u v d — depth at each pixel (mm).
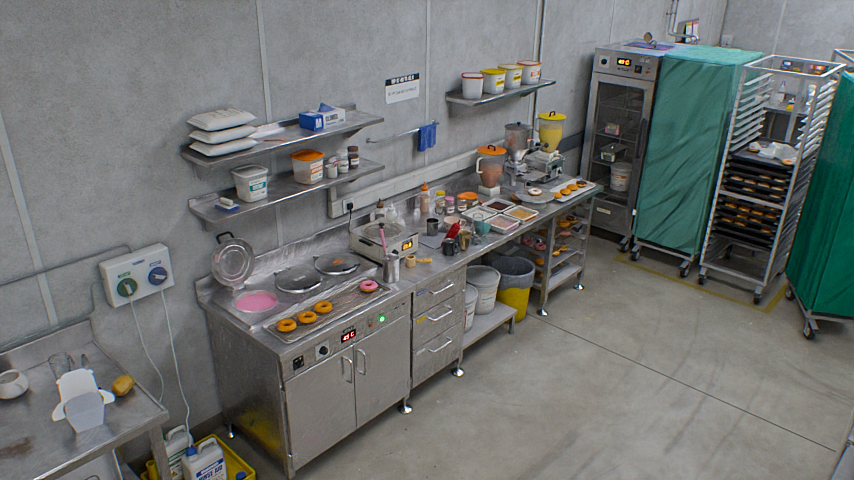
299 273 3478
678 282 5346
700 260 5281
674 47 5410
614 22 5709
